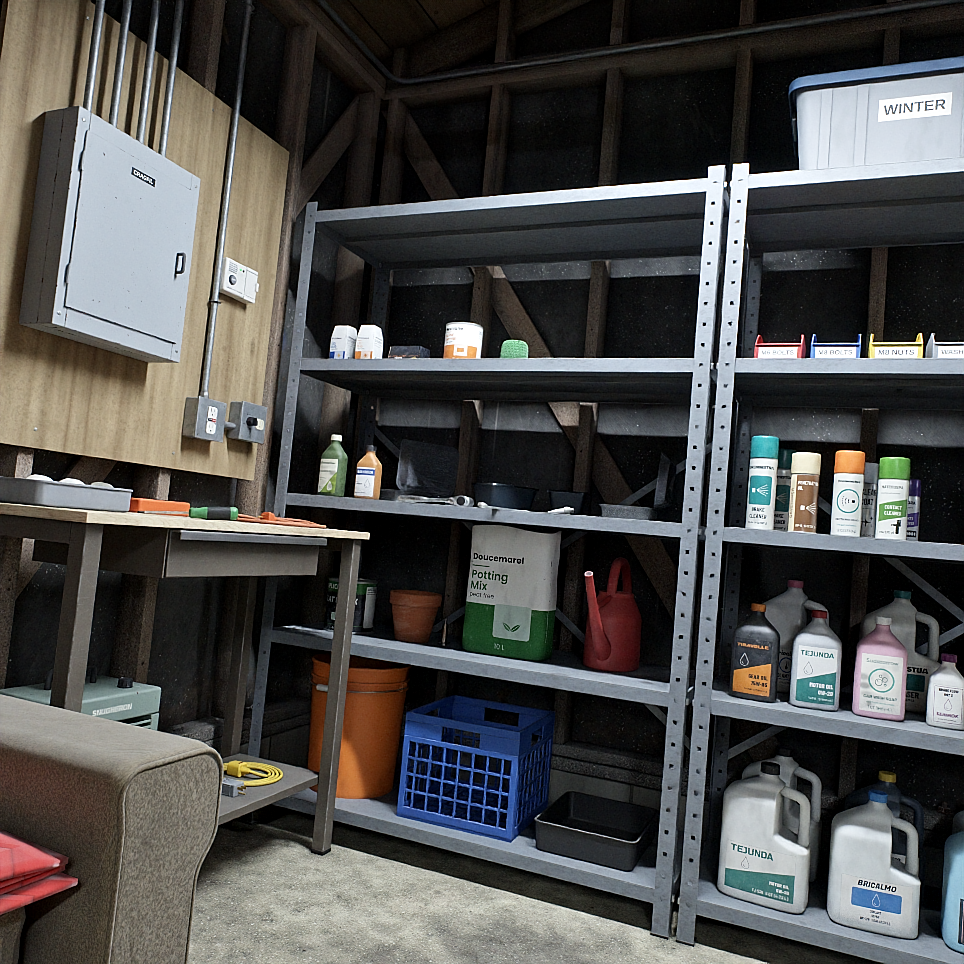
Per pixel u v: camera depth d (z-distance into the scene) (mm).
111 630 2142
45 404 1806
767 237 2384
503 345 2307
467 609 2346
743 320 2391
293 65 2621
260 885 1998
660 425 2617
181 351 2164
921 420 2331
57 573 1982
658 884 1930
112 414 1972
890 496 1889
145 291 1908
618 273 2717
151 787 1008
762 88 2593
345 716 2374
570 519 2101
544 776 2411
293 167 2582
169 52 2209
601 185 2677
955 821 2002
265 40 2555
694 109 2671
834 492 1946
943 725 1820
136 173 1864
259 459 2525
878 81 1963
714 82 2654
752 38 2530
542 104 2883
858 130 1976
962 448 2285
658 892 1928
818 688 1907
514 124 2919
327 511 2892
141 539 1659
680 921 1904
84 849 978
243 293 2318
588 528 2081
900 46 2445
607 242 2537
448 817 2209
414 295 3011
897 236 2283
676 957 1830
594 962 1775
